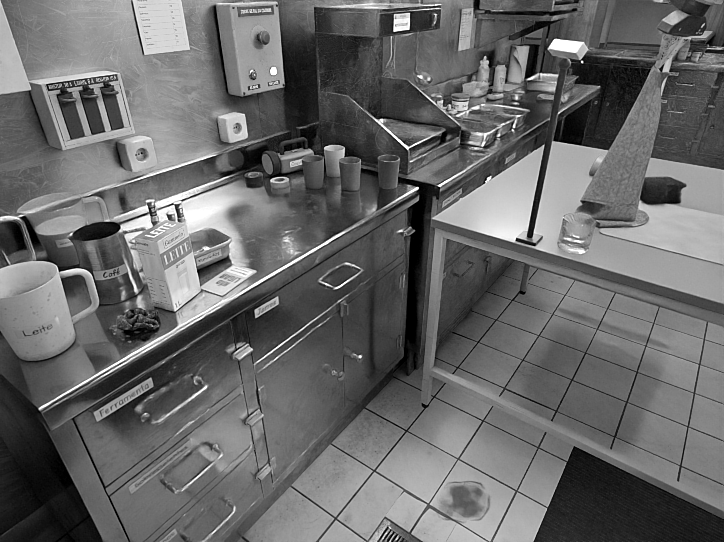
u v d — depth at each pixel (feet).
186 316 3.212
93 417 2.869
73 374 2.740
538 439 5.956
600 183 4.688
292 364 4.412
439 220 4.939
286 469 4.908
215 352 3.545
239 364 3.808
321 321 4.585
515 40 11.067
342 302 4.749
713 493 5.319
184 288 3.289
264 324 3.907
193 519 3.935
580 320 8.041
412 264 5.960
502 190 5.641
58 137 3.720
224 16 4.686
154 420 3.144
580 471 5.551
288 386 4.471
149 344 2.967
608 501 5.230
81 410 2.697
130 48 4.189
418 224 5.640
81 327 3.115
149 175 4.628
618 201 4.631
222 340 3.565
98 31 3.943
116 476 3.148
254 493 4.559
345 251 4.551
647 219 4.836
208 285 3.522
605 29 15.828
